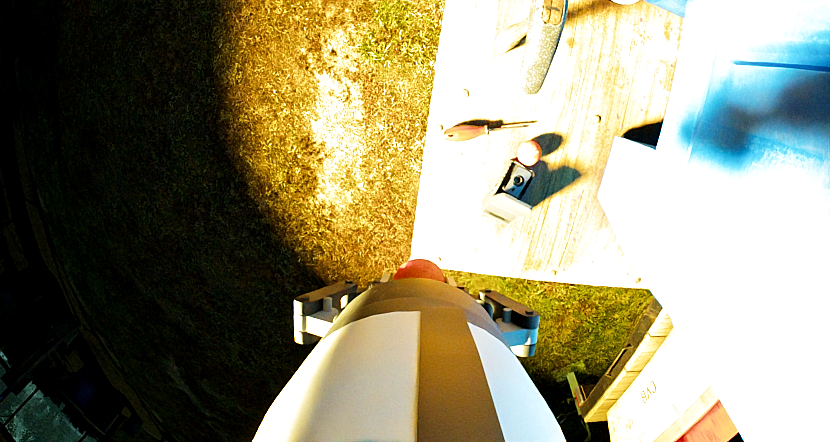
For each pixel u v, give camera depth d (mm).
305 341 145
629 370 743
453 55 473
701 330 243
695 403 476
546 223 575
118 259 1508
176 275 1473
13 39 882
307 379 52
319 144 1135
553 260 605
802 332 116
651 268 389
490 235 590
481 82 487
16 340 1359
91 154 1200
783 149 158
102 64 1003
